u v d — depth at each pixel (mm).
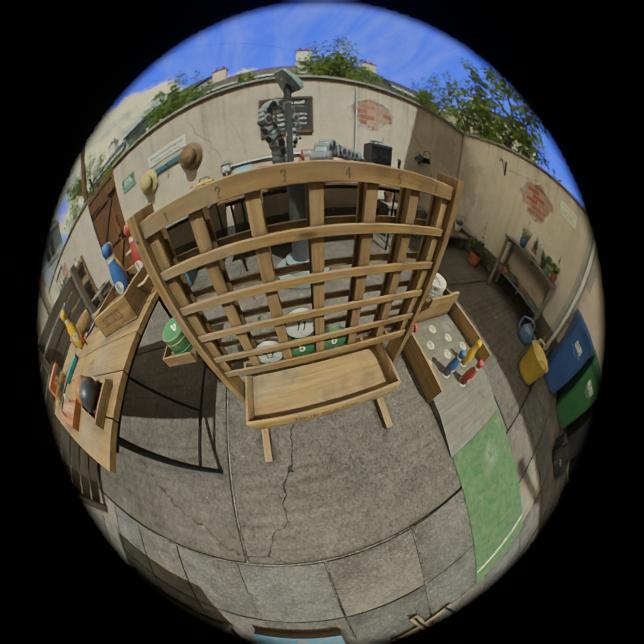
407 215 284
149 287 386
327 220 301
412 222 296
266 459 706
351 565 372
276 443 793
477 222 1860
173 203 159
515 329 1189
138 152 599
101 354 228
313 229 266
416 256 408
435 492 557
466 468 582
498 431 645
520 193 791
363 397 607
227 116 950
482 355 931
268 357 498
